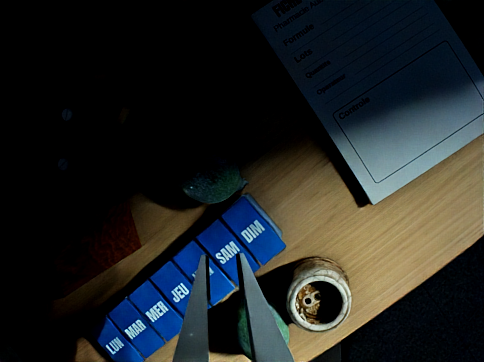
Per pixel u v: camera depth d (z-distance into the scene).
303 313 0.366
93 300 0.435
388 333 1.271
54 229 0.283
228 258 0.382
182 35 0.337
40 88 0.422
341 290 0.350
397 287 0.391
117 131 0.411
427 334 1.254
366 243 0.391
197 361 0.187
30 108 0.420
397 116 0.366
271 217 0.401
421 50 0.358
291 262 0.402
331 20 0.366
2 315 0.455
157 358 0.431
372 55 0.364
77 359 0.445
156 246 0.420
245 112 0.395
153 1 0.267
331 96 0.373
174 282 0.391
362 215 0.389
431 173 0.377
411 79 0.361
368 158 0.373
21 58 0.422
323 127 0.382
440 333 1.248
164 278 0.392
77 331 0.442
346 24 0.365
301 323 0.358
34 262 0.284
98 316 0.436
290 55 0.374
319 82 0.373
